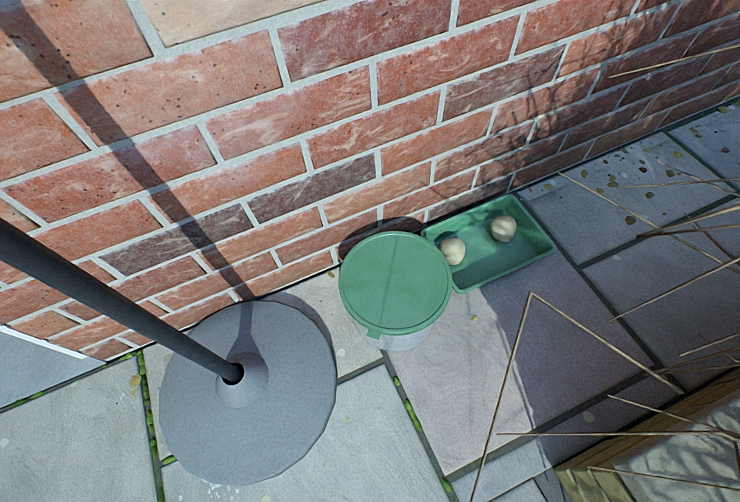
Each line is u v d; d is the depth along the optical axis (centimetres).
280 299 81.7
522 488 62.2
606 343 33.4
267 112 46.1
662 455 37.6
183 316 75.1
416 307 62.6
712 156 93.2
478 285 74.8
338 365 74.0
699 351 70.8
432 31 46.7
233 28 37.4
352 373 73.5
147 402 72.9
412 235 69.3
